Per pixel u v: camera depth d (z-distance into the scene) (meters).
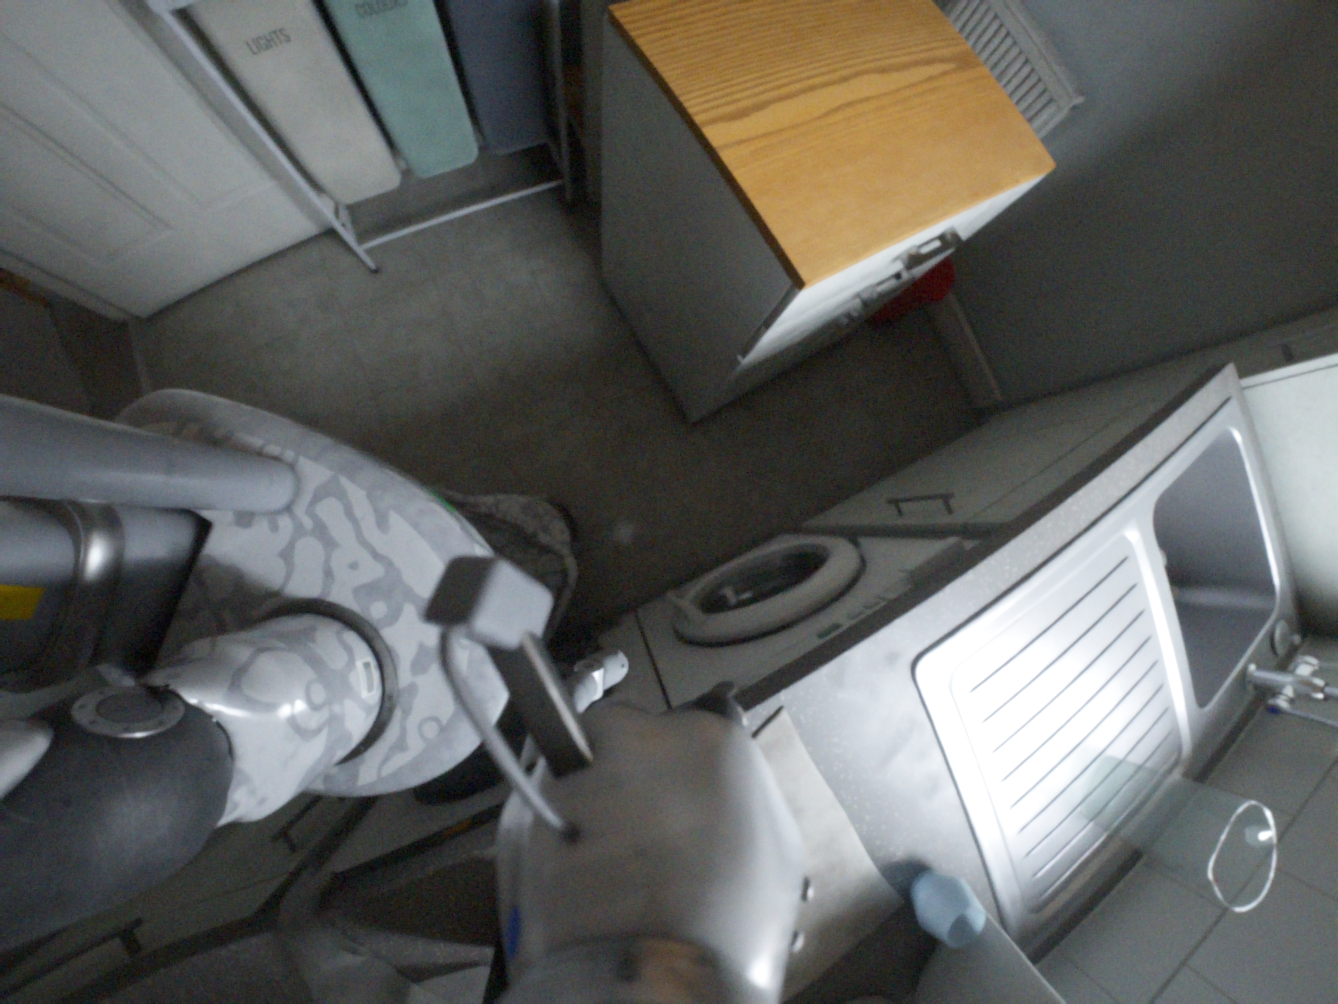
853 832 0.356
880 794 0.365
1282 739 0.430
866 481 1.403
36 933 0.106
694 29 0.565
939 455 1.197
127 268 0.904
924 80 0.634
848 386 1.427
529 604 0.090
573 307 1.295
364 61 0.693
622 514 1.258
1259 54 0.550
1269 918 0.311
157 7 0.449
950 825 0.374
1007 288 1.221
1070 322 1.091
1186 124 0.667
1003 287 1.231
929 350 1.502
